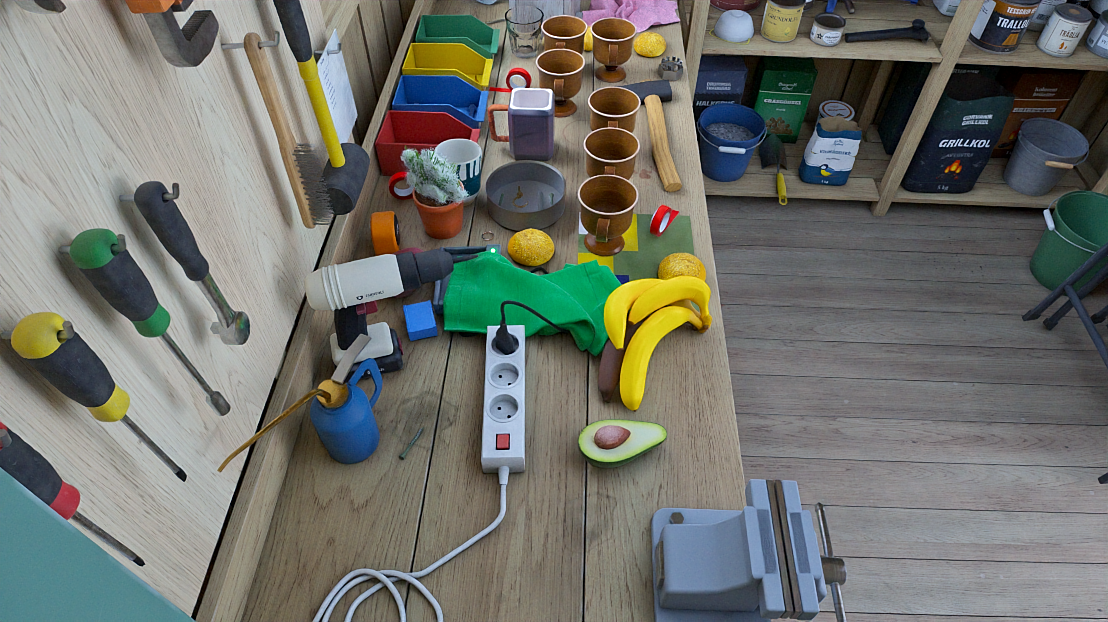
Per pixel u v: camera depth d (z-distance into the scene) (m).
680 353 1.037
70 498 0.459
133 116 0.583
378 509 0.883
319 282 0.873
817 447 1.940
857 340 2.179
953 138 2.308
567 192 1.270
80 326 0.529
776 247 2.443
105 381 0.492
